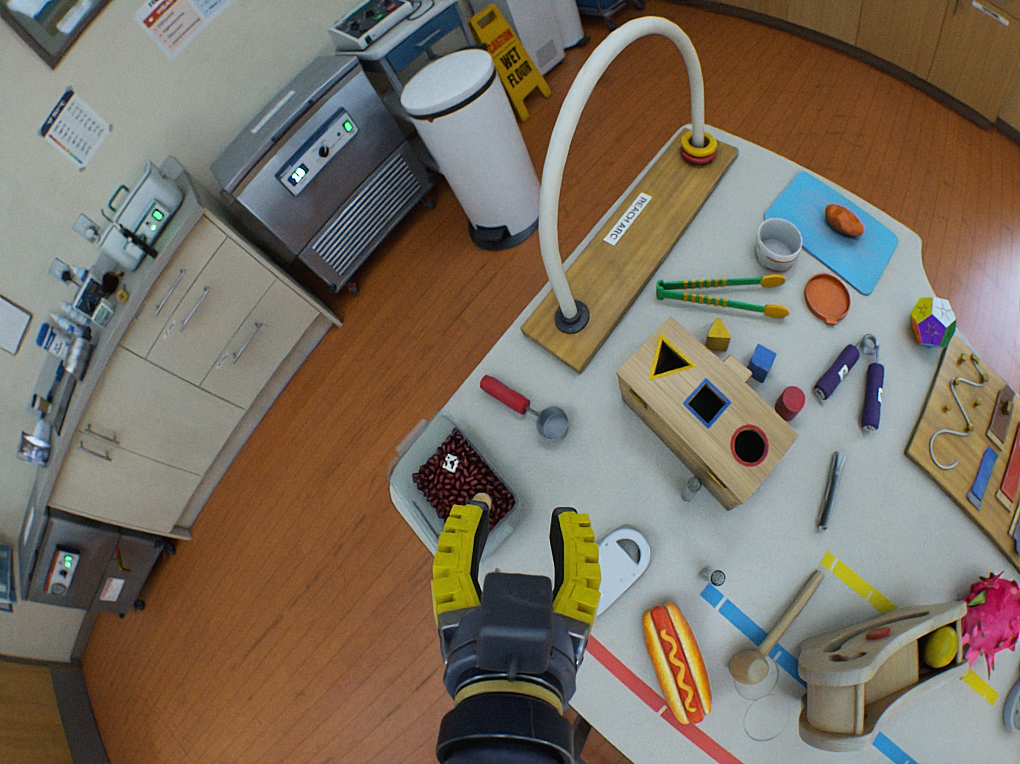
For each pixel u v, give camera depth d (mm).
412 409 1599
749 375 440
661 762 375
